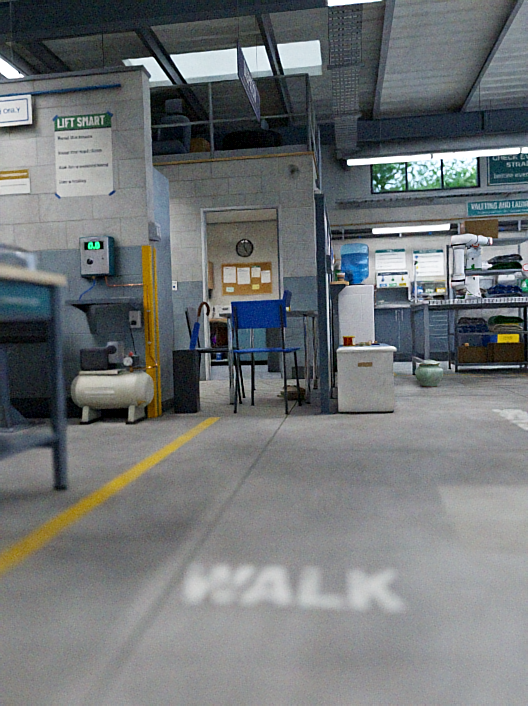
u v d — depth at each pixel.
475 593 1.257
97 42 7.045
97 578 1.392
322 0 5.458
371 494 2.023
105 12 5.806
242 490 2.121
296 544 1.574
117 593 1.308
